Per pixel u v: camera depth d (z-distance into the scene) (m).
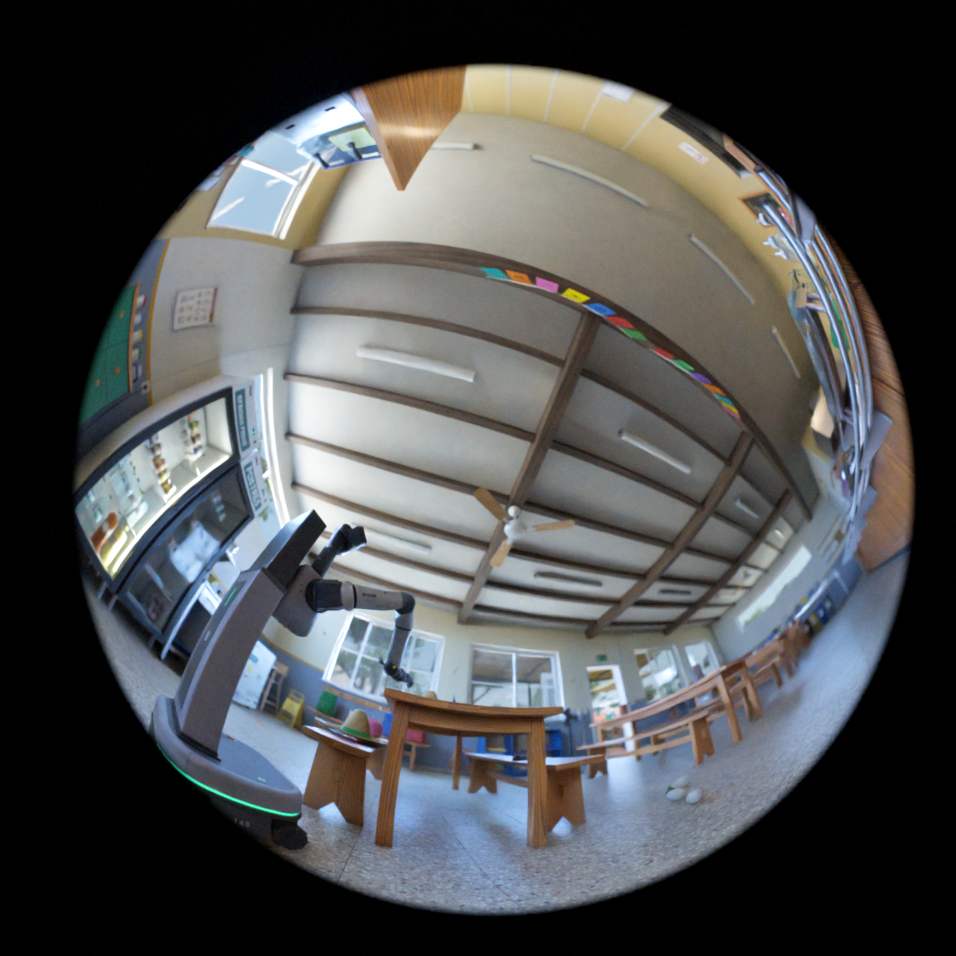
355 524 3.199
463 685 3.190
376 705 2.422
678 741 0.831
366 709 2.314
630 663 4.143
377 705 2.429
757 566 3.948
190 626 0.766
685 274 1.363
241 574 0.484
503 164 0.883
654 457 2.549
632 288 1.599
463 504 2.978
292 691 1.856
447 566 3.598
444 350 2.061
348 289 1.648
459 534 3.238
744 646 3.789
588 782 1.075
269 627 2.361
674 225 1.026
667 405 2.205
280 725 1.173
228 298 0.726
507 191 1.117
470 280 1.695
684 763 0.642
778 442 2.180
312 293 1.598
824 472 1.649
